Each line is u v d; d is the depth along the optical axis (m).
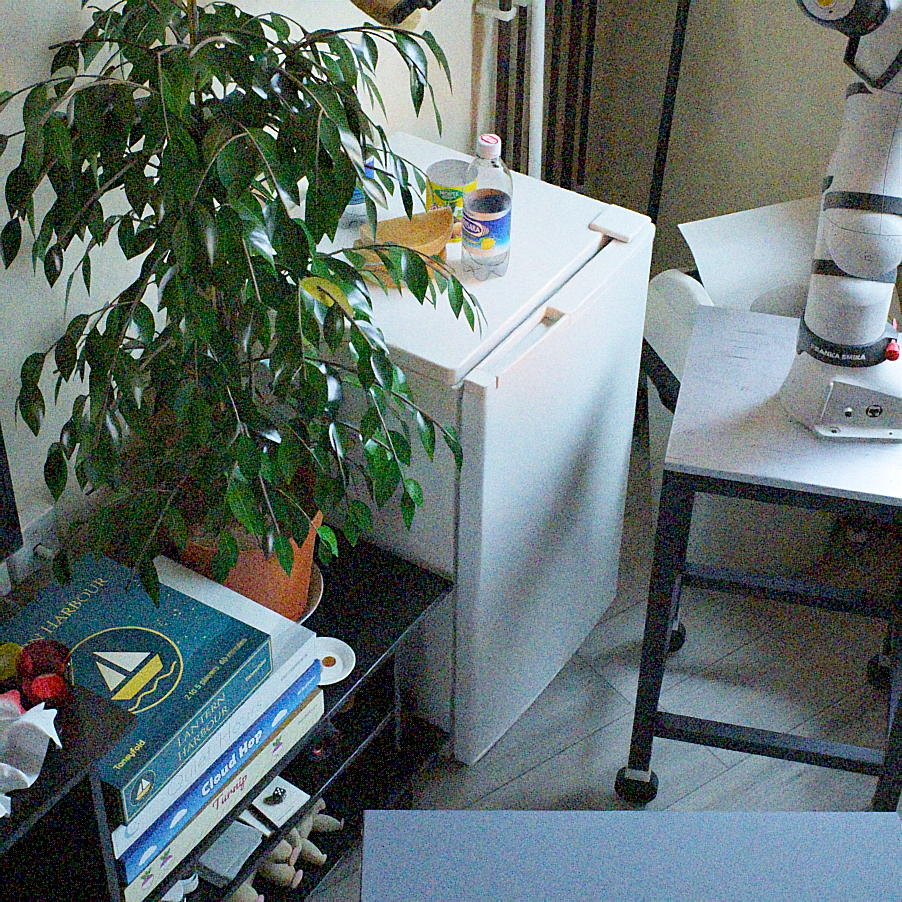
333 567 2.724
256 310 2.066
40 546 2.540
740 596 3.337
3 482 2.106
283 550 2.220
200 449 2.330
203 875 2.504
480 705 2.898
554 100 3.354
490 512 2.633
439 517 2.665
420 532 2.709
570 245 2.712
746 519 3.210
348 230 2.732
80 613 2.305
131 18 2.120
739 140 3.413
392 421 2.603
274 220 1.991
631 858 1.845
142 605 2.318
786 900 1.810
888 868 1.842
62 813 2.127
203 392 2.814
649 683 2.766
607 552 3.142
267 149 2.030
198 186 1.952
